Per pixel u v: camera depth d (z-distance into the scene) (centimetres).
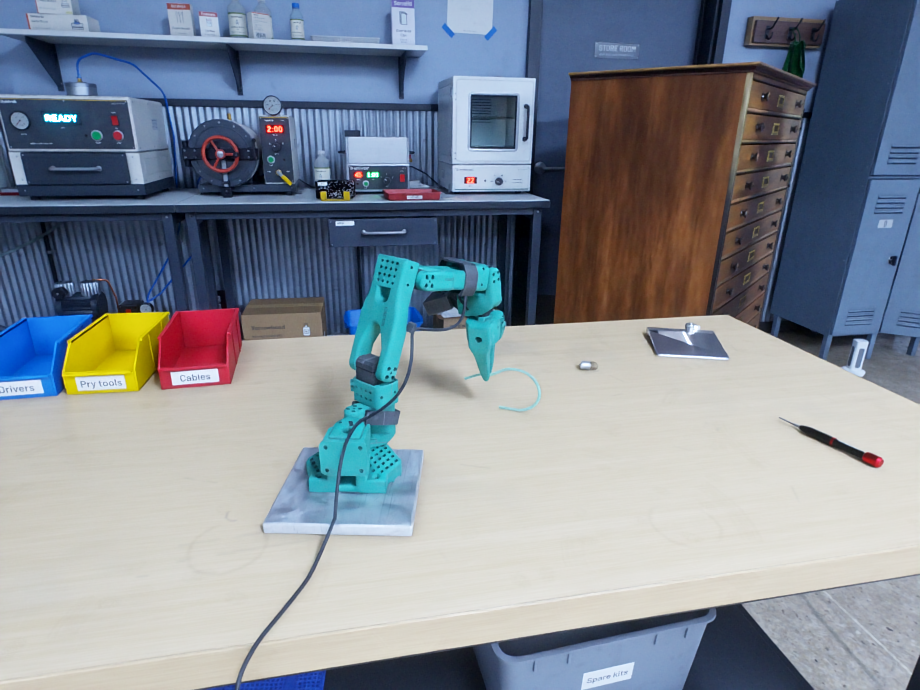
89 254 268.2
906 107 267.2
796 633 141.8
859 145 282.1
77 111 203.5
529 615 51.3
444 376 98.2
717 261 193.1
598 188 212.6
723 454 75.1
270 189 236.6
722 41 290.0
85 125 205.5
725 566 55.5
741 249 213.5
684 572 54.7
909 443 78.4
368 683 103.5
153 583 52.6
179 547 57.2
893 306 304.2
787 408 88.1
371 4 257.3
